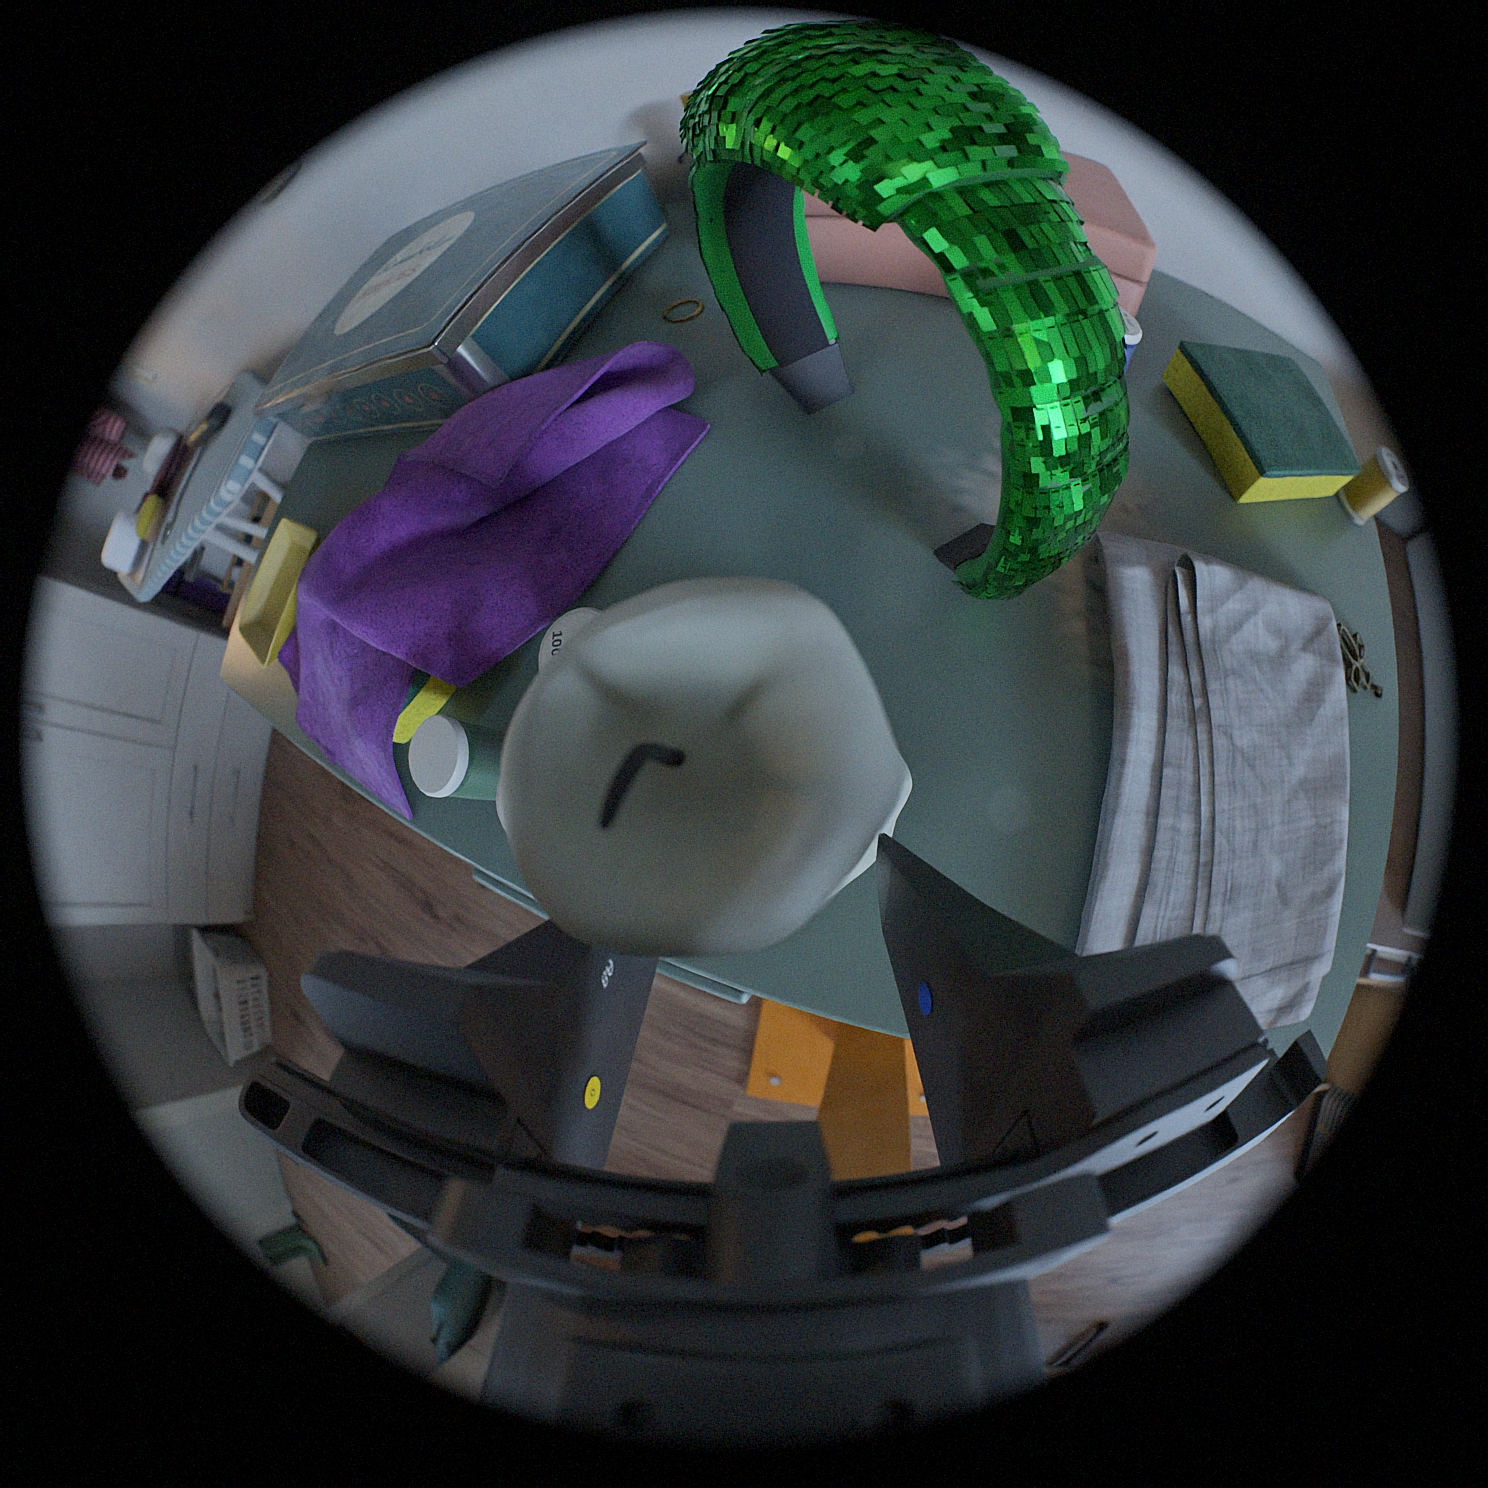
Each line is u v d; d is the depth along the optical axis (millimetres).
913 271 171
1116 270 115
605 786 66
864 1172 354
